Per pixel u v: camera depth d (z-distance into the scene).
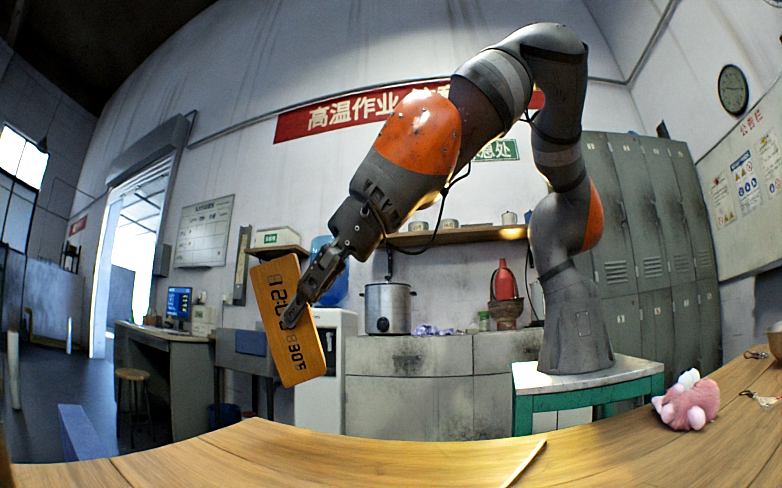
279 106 2.425
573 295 0.584
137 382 1.543
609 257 1.119
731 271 0.744
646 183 1.133
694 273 0.939
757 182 0.470
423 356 1.226
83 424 0.204
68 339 2.089
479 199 1.808
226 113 2.629
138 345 1.626
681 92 1.051
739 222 0.662
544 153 0.562
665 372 0.893
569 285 0.597
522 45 0.445
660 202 1.088
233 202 2.271
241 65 2.809
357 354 1.291
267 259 1.989
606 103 1.745
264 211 2.164
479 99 0.404
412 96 0.382
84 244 3.268
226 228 2.213
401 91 2.142
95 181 3.672
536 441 0.303
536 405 0.488
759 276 0.486
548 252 0.655
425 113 0.361
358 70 2.308
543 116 0.523
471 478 0.244
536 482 0.207
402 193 0.358
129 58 4.104
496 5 2.209
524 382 0.550
